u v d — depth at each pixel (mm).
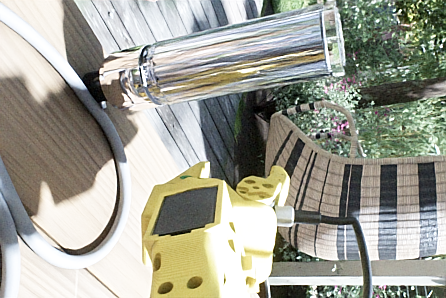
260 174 2950
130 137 296
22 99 209
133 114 303
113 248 264
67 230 228
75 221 234
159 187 220
